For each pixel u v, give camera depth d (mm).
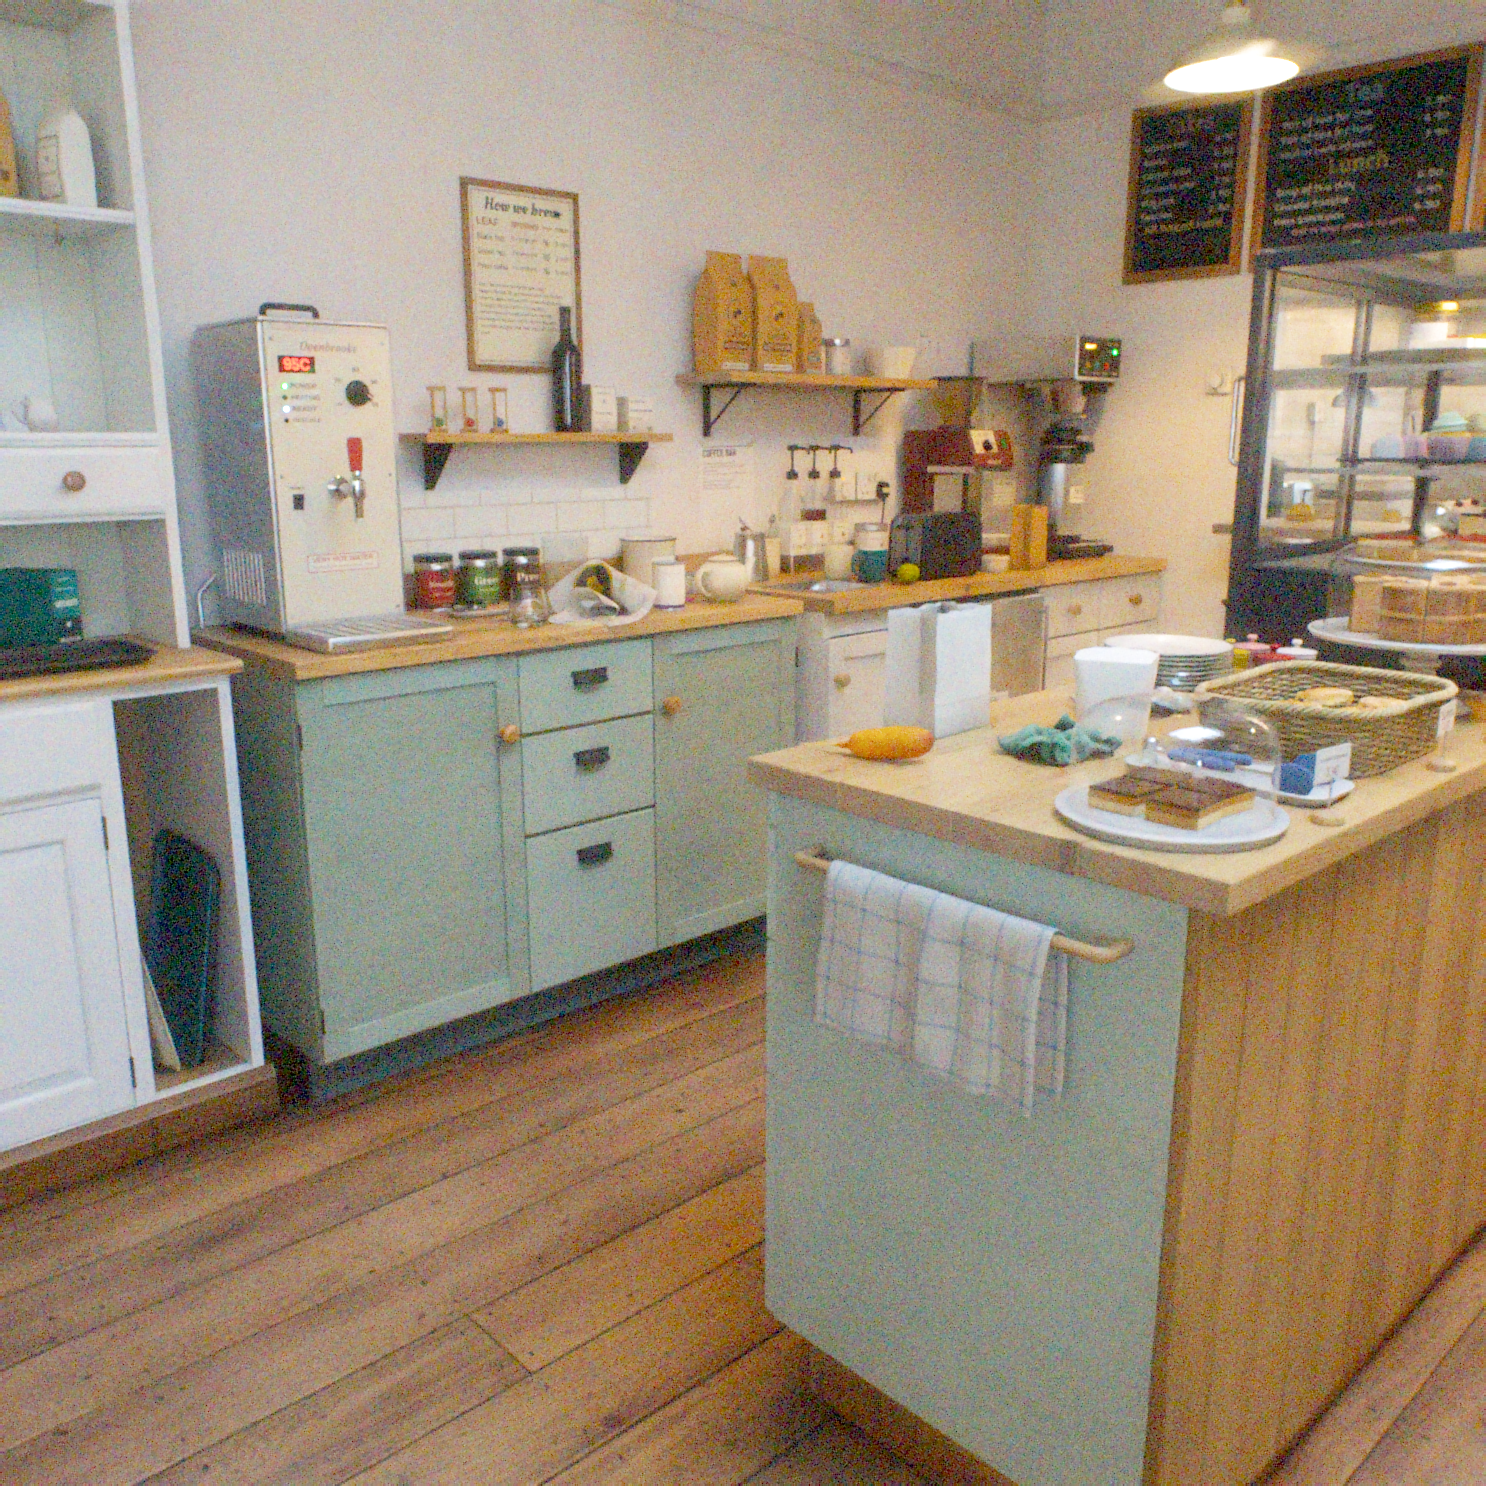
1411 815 1476
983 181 4268
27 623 2425
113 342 2472
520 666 2674
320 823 2427
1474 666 2055
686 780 3052
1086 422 4469
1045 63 4372
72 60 2402
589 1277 2058
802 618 3301
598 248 3295
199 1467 1680
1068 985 1359
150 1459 1694
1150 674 1699
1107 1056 1338
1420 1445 1716
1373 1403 1791
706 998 3075
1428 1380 1846
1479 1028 1901
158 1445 1717
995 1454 1542
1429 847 1624
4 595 2432
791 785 1590
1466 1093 1911
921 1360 1609
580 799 2838
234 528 2618
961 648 1743
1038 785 1511
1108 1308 1387
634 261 3377
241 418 2513
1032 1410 1488
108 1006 2319
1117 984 1315
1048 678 3956
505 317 3138
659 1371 1852
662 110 3359
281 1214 2225
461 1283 2044
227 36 2613
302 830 2426
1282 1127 1446
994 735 1761
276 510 2481
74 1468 1679
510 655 2653
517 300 3152
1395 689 1758
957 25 4061
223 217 2665
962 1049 1404
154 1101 2404
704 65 3426
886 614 3410
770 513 3858
